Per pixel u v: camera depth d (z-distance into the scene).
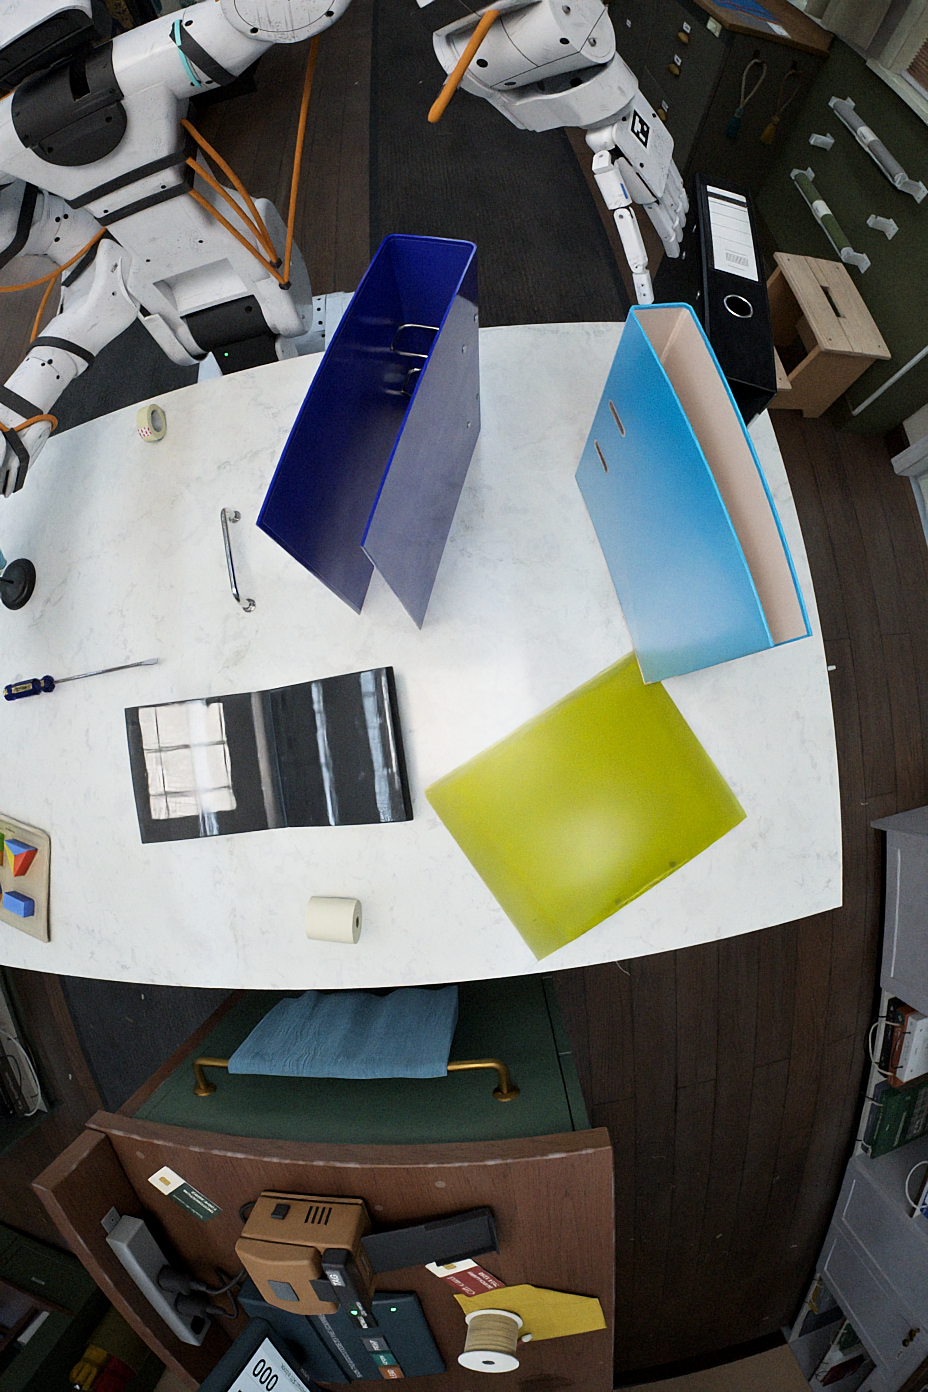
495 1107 0.538
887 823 1.284
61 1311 0.846
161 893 0.650
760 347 0.388
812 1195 1.289
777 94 0.835
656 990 1.334
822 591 1.379
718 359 0.387
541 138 1.456
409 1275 0.417
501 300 1.413
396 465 0.361
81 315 0.478
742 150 1.108
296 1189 0.424
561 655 0.663
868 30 0.404
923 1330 0.510
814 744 0.658
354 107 1.478
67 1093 1.308
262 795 0.647
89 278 0.479
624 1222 1.293
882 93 0.569
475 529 0.670
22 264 1.455
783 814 0.654
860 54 0.525
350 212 1.440
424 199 1.436
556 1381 0.402
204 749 0.622
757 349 0.388
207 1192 0.422
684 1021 1.329
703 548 0.397
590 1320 0.411
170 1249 0.415
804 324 1.248
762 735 0.659
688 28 0.767
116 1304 0.290
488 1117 0.520
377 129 1.462
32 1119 1.141
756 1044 1.324
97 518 0.673
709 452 0.414
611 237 1.432
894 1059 1.138
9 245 0.331
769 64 0.725
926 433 1.213
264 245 0.488
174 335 0.612
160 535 0.671
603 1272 0.417
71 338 0.481
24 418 0.468
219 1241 0.418
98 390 1.407
